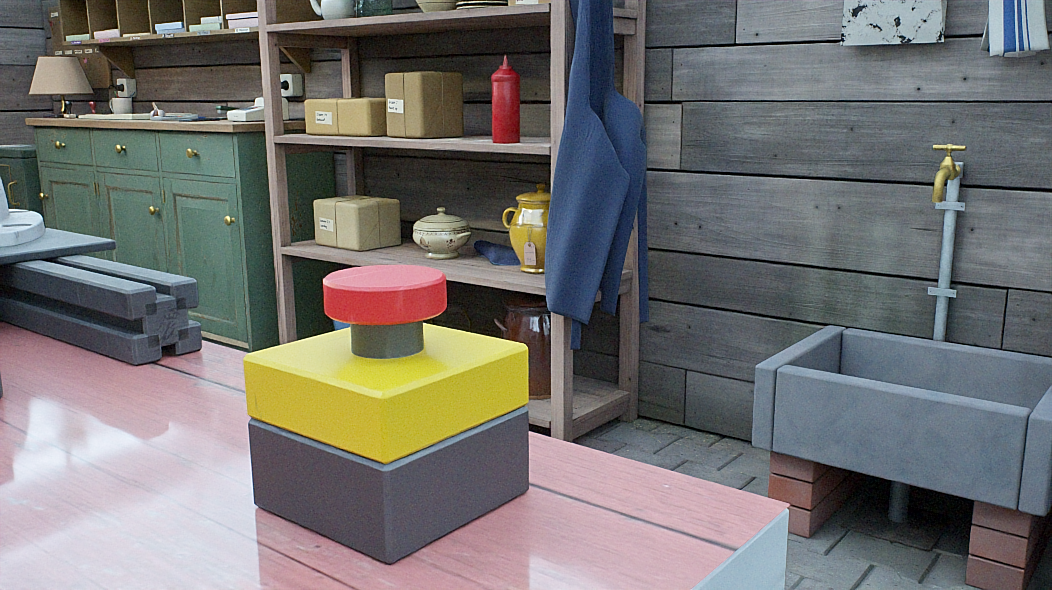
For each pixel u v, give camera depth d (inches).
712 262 103.92
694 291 105.98
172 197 138.31
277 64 121.94
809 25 92.69
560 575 10.60
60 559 11.04
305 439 11.44
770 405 81.36
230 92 152.74
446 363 11.48
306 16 133.41
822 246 95.77
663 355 110.01
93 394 17.10
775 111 96.33
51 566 10.88
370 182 135.97
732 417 105.89
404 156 131.98
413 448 10.83
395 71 128.85
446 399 11.17
